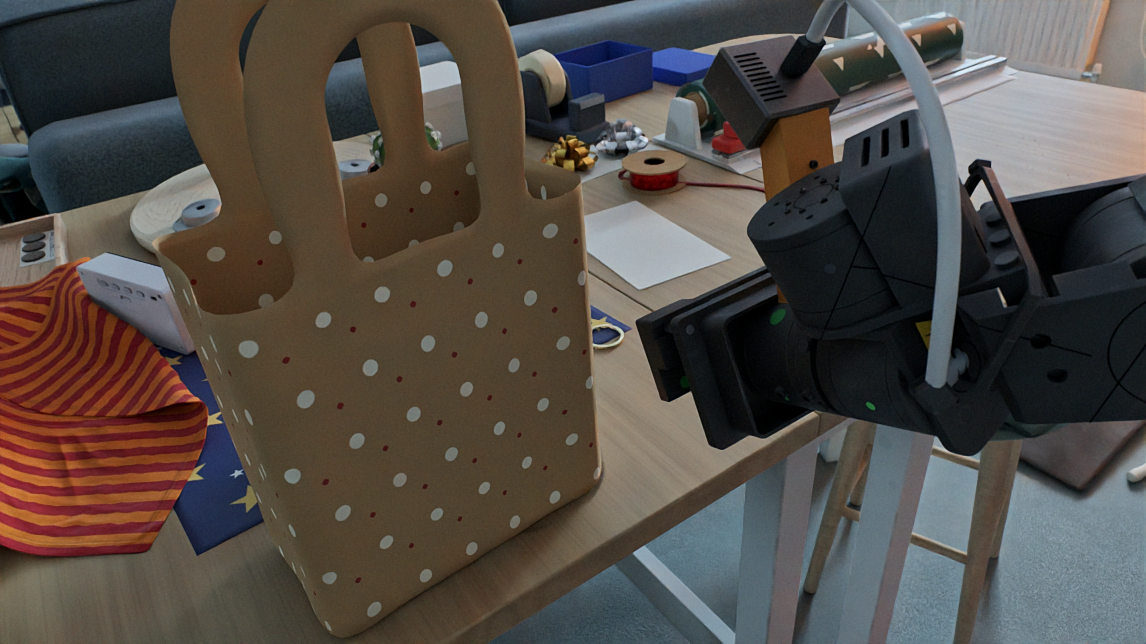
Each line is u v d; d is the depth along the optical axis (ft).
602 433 1.679
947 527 4.417
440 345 1.154
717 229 2.481
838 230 0.890
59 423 1.836
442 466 1.251
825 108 1.097
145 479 1.649
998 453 3.166
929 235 0.856
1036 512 4.465
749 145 1.100
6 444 1.719
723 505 4.679
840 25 5.474
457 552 1.349
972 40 10.370
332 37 0.877
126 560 1.465
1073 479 4.587
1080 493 4.563
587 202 2.733
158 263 2.555
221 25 1.091
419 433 1.195
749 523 2.190
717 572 4.263
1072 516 4.422
